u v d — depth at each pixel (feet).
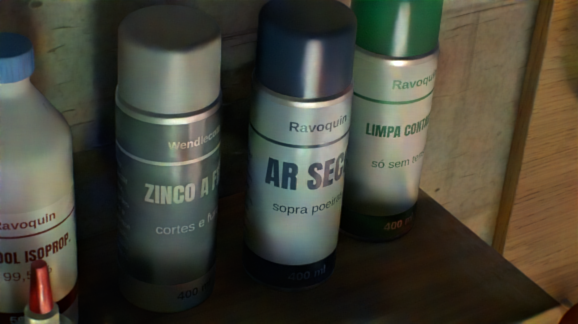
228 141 2.893
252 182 2.569
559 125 3.478
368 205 2.786
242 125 2.892
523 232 3.648
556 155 3.543
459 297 2.695
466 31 3.158
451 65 3.192
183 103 2.308
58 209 2.285
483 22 3.177
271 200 2.544
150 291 2.546
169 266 2.507
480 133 3.401
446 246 2.855
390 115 2.653
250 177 2.572
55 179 2.246
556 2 3.200
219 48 2.330
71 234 2.363
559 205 3.681
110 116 2.665
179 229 2.461
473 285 2.735
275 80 2.401
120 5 2.535
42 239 2.286
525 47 3.321
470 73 3.250
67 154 2.262
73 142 2.645
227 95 2.819
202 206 2.464
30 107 2.197
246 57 2.793
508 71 3.332
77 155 2.669
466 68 3.231
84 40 2.530
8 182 2.191
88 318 2.551
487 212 3.605
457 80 3.235
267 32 2.369
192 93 2.306
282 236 2.582
